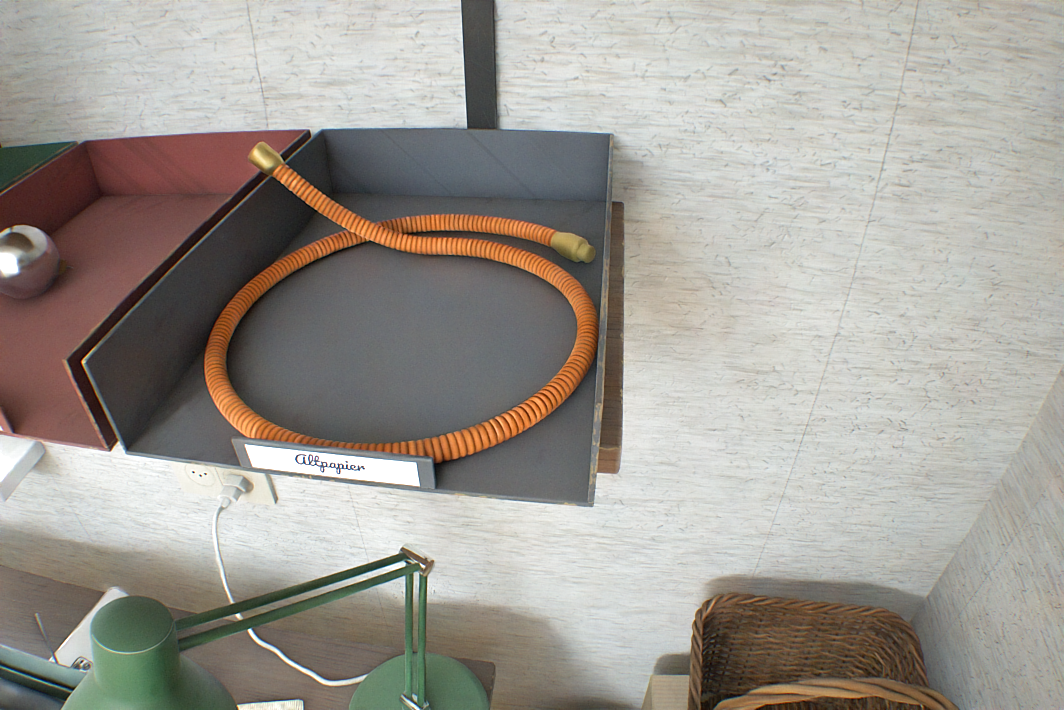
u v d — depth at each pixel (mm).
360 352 393
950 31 441
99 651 344
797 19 459
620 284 456
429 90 532
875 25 450
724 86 498
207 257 393
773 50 476
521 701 1151
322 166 552
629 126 529
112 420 314
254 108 557
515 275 461
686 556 843
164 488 911
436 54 513
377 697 752
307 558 959
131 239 526
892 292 583
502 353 391
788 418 687
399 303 435
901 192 525
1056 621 559
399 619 1027
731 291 607
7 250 418
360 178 568
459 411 351
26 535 1084
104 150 577
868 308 596
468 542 880
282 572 995
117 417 318
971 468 696
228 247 416
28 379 376
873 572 824
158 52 532
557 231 513
